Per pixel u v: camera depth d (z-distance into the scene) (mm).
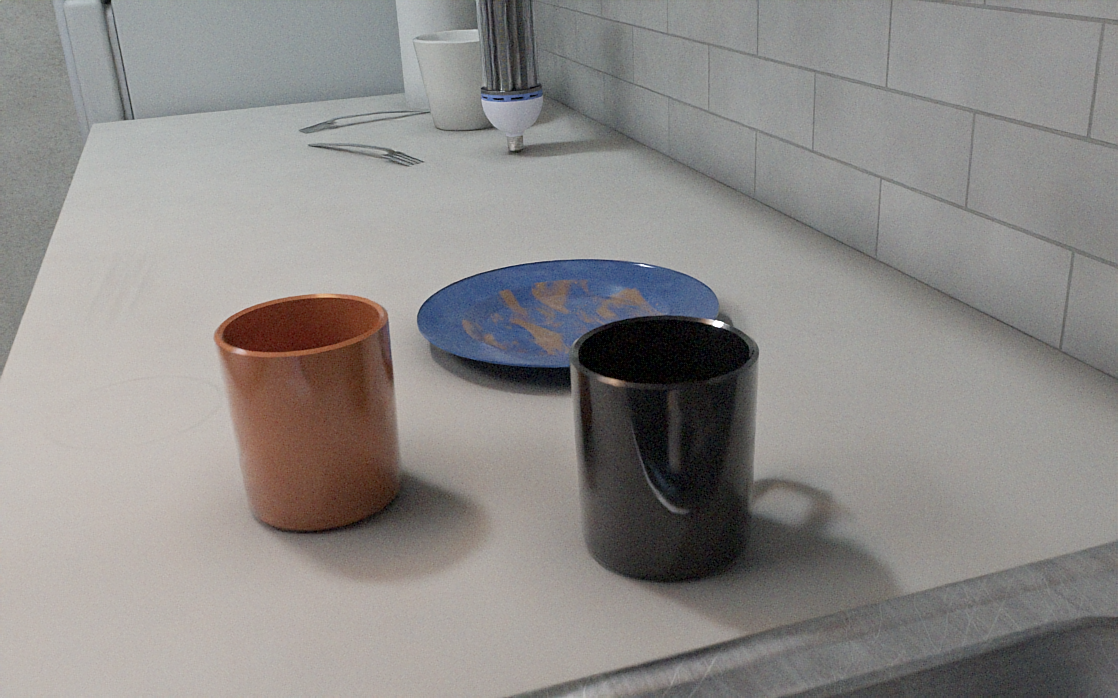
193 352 742
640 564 470
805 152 928
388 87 1713
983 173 717
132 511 549
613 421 448
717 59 1057
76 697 421
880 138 821
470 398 654
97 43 1565
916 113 775
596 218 997
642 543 465
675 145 1185
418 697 412
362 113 1541
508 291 792
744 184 1045
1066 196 651
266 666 433
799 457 569
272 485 513
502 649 436
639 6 1218
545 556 495
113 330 788
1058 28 635
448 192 1109
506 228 981
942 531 499
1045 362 663
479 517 529
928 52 751
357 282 862
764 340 715
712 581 472
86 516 547
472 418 629
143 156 1341
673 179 1115
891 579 467
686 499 455
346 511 520
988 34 692
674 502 455
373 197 1105
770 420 609
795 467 559
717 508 462
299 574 491
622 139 1303
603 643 436
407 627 452
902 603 445
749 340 474
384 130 1421
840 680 407
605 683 408
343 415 503
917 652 419
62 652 447
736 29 1010
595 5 1348
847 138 864
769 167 993
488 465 576
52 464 600
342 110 1570
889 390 637
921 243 794
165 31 1587
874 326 728
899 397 628
